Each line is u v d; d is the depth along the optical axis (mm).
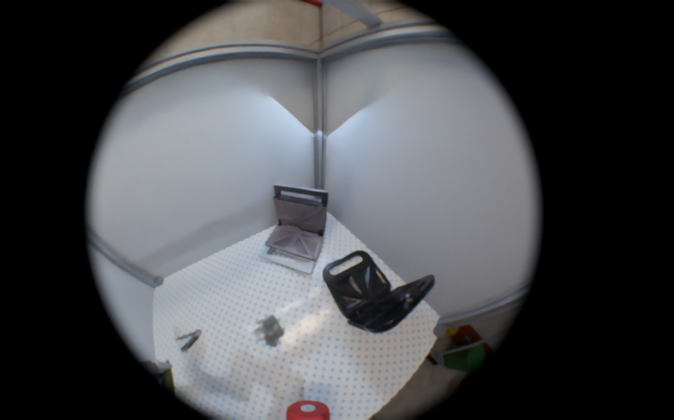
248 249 560
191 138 253
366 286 411
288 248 524
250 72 230
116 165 113
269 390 168
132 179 172
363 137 352
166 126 184
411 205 312
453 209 209
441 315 279
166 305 294
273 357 253
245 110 301
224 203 441
